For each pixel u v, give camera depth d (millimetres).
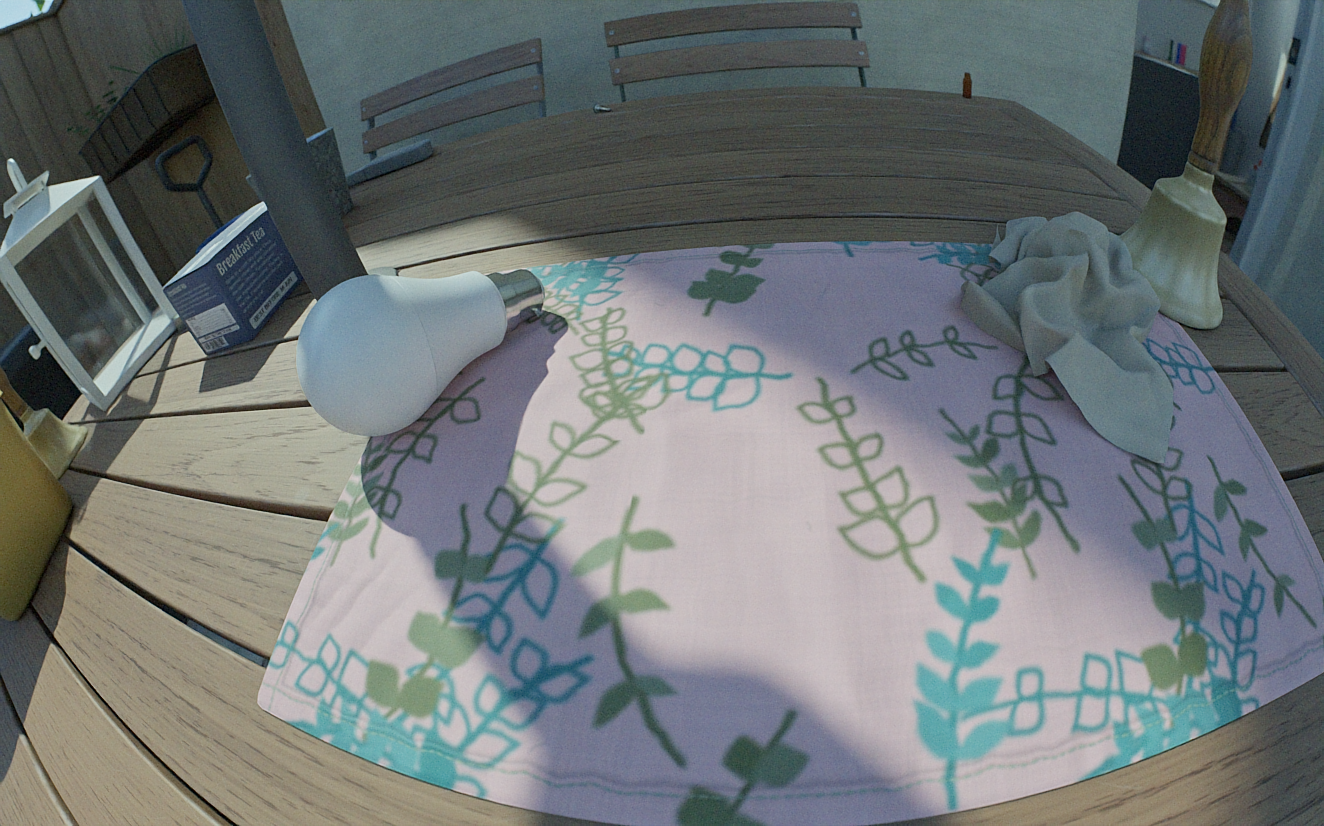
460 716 107
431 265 290
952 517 122
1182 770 53
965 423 142
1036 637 93
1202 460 106
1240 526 85
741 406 164
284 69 812
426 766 97
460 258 287
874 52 747
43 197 207
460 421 183
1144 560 94
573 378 188
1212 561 83
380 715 107
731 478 146
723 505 140
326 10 714
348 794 91
